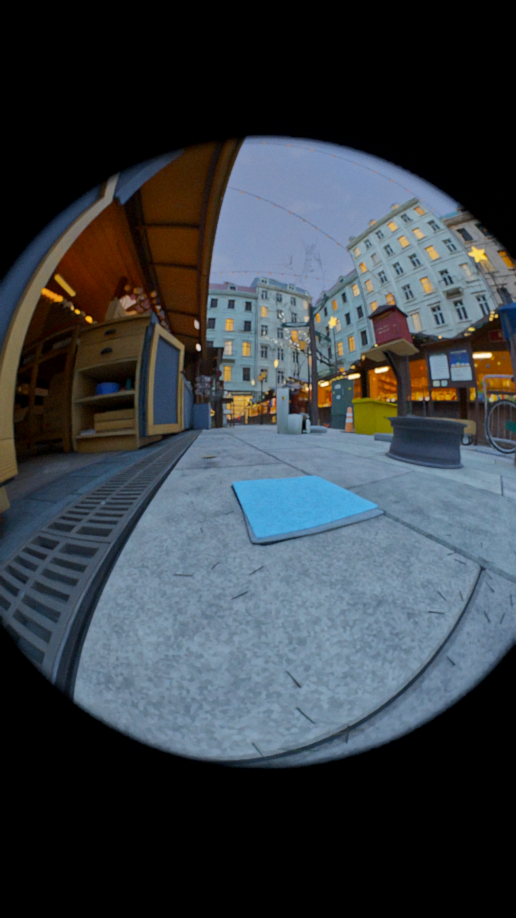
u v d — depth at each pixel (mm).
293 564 158
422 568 112
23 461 400
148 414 894
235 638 77
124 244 590
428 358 2118
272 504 287
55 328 490
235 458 698
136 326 756
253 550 182
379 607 88
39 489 209
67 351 649
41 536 95
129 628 61
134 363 861
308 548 183
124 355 773
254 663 58
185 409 2908
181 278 1463
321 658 58
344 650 60
